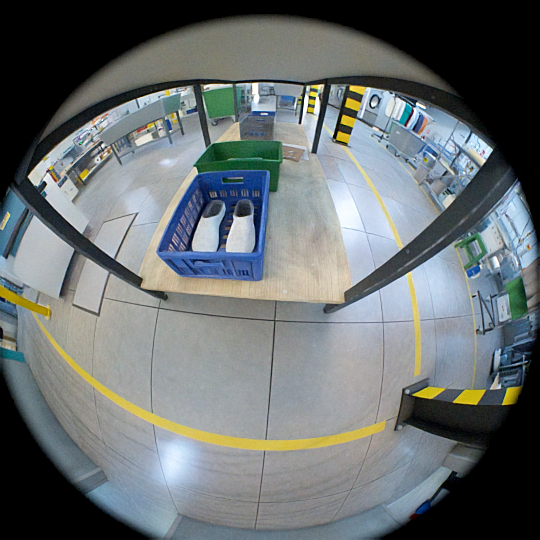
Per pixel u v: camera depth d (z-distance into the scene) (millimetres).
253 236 521
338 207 957
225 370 622
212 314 704
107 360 580
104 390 505
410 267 232
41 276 360
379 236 888
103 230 910
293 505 286
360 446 456
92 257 266
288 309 718
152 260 550
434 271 821
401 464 311
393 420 491
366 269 796
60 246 557
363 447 450
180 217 453
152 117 876
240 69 236
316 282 526
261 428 530
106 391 506
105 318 666
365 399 562
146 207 971
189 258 383
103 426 390
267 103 3340
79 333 606
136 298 718
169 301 719
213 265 422
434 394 372
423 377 563
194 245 504
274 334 682
